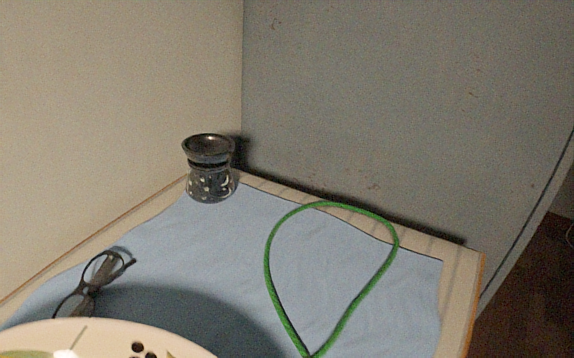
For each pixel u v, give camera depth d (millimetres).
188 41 584
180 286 448
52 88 410
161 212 559
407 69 580
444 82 565
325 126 698
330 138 706
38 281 433
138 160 582
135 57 504
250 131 786
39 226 458
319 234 545
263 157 807
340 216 585
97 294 427
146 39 509
